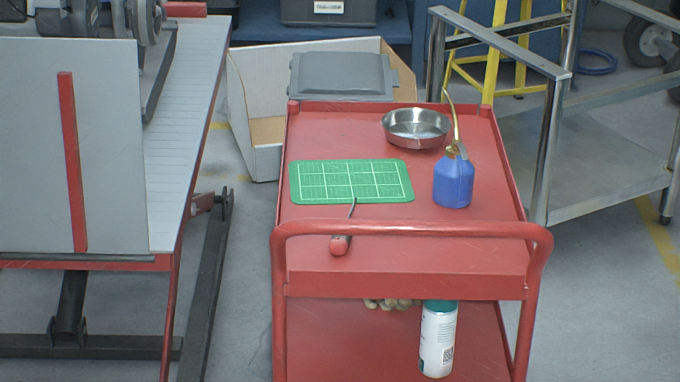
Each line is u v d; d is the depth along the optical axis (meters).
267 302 2.949
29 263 2.014
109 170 1.920
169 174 2.261
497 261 1.805
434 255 1.817
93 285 3.001
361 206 1.958
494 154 2.155
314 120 2.275
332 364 2.007
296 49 3.875
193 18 3.097
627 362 2.753
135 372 2.671
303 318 2.133
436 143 2.149
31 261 2.012
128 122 1.880
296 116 2.291
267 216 3.358
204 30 3.014
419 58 4.214
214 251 3.150
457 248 1.839
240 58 3.832
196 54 2.853
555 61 4.219
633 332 2.867
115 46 1.819
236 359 2.726
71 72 1.834
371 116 2.300
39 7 2.267
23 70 1.837
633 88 2.962
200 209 2.944
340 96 2.919
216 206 3.382
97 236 1.978
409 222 1.599
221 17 3.110
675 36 4.454
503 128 3.488
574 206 3.062
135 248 1.990
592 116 4.072
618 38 4.813
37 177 1.925
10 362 2.694
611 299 3.001
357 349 2.049
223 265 3.107
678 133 3.191
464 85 4.304
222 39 2.956
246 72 3.866
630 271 3.130
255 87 3.907
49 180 1.928
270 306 2.933
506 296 1.751
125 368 2.684
